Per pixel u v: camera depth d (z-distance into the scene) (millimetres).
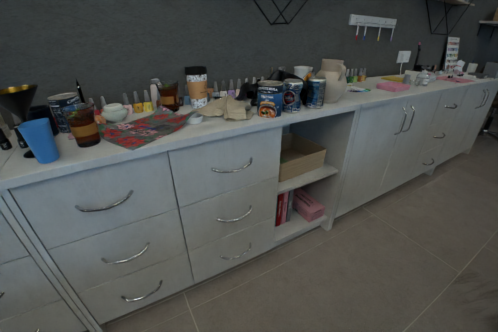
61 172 547
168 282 918
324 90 935
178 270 914
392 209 1520
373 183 1392
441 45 1896
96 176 604
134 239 750
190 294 1045
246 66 1141
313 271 1138
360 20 1333
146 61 923
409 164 1544
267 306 993
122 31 837
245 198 912
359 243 1281
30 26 701
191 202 795
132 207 696
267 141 836
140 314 962
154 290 859
